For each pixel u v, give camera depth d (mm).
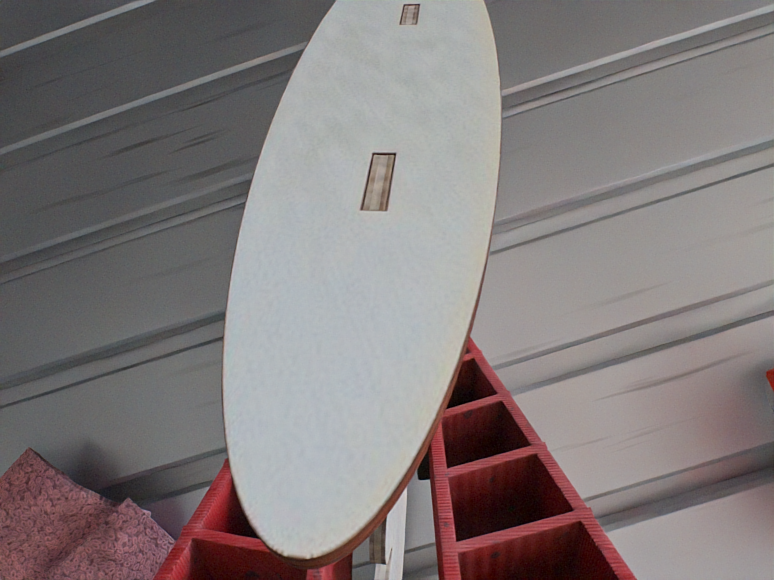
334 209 67
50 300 195
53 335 192
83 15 220
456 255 61
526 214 182
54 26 221
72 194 203
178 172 200
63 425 184
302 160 75
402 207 67
